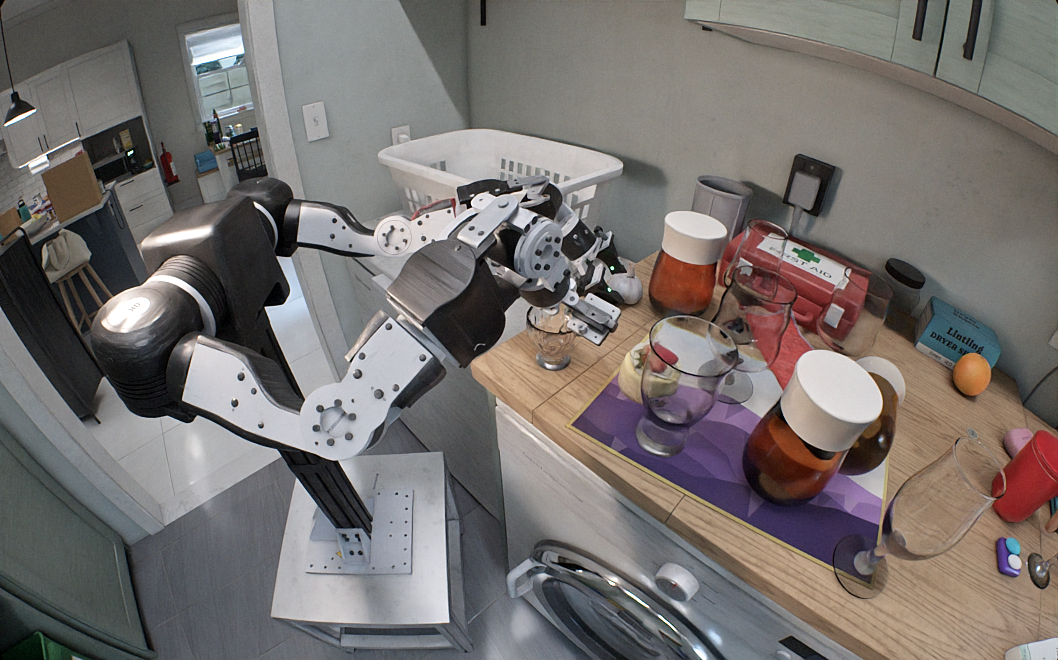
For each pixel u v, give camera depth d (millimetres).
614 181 1134
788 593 302
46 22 1603
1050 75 176
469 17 1191
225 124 3864
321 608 691
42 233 1452
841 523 350
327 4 877
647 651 735
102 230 1938
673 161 971
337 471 701
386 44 1074
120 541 976
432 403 1225
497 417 602
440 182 842
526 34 1078
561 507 598
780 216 830
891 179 604
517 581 1061
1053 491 228
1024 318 463
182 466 1396
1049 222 367
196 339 286
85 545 756
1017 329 481
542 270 364
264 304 506
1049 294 404
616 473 424
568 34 984
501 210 329
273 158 1008
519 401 507
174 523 1183
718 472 418
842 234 735
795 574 316
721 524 369
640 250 1182
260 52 819
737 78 746
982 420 436
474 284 308
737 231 770
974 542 289
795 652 334
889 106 541
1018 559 233
